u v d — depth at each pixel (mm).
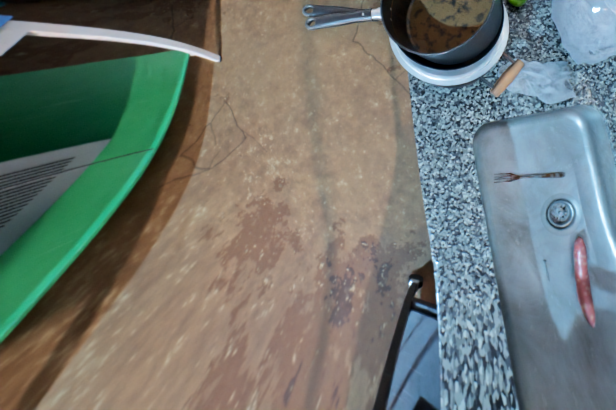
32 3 2115
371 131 1669
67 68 1686
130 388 1440
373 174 1587
